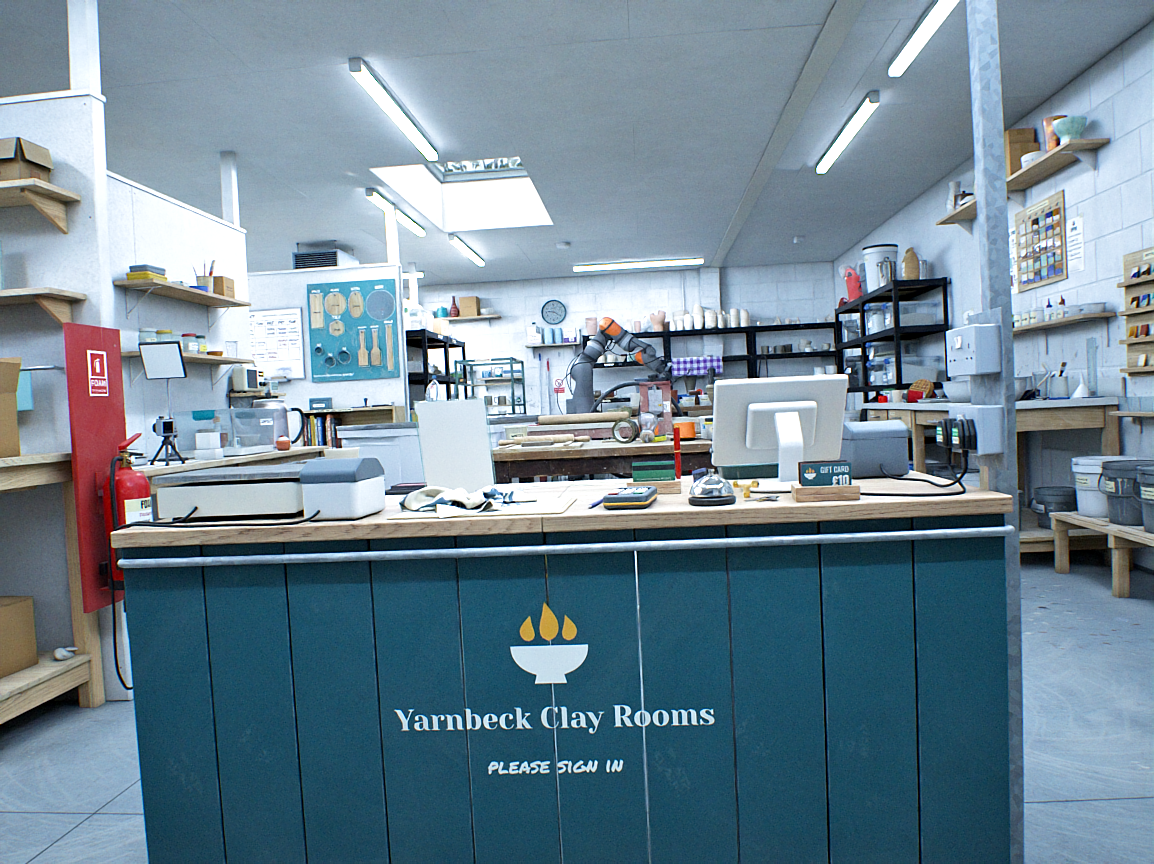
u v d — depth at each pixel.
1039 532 4.583
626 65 4.274
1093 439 4.723
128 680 3.058
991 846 1.516
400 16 3.609
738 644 1.538
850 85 4.686
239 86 4.259
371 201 6.737
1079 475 4.201
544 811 1.577
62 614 3.058
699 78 4.494
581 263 10.211
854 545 1.516
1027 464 5.585
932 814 1.522
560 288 11.214
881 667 1.520
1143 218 4.123
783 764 1.540
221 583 1.609
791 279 10.981
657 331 10.686
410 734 1.591
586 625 1.558
